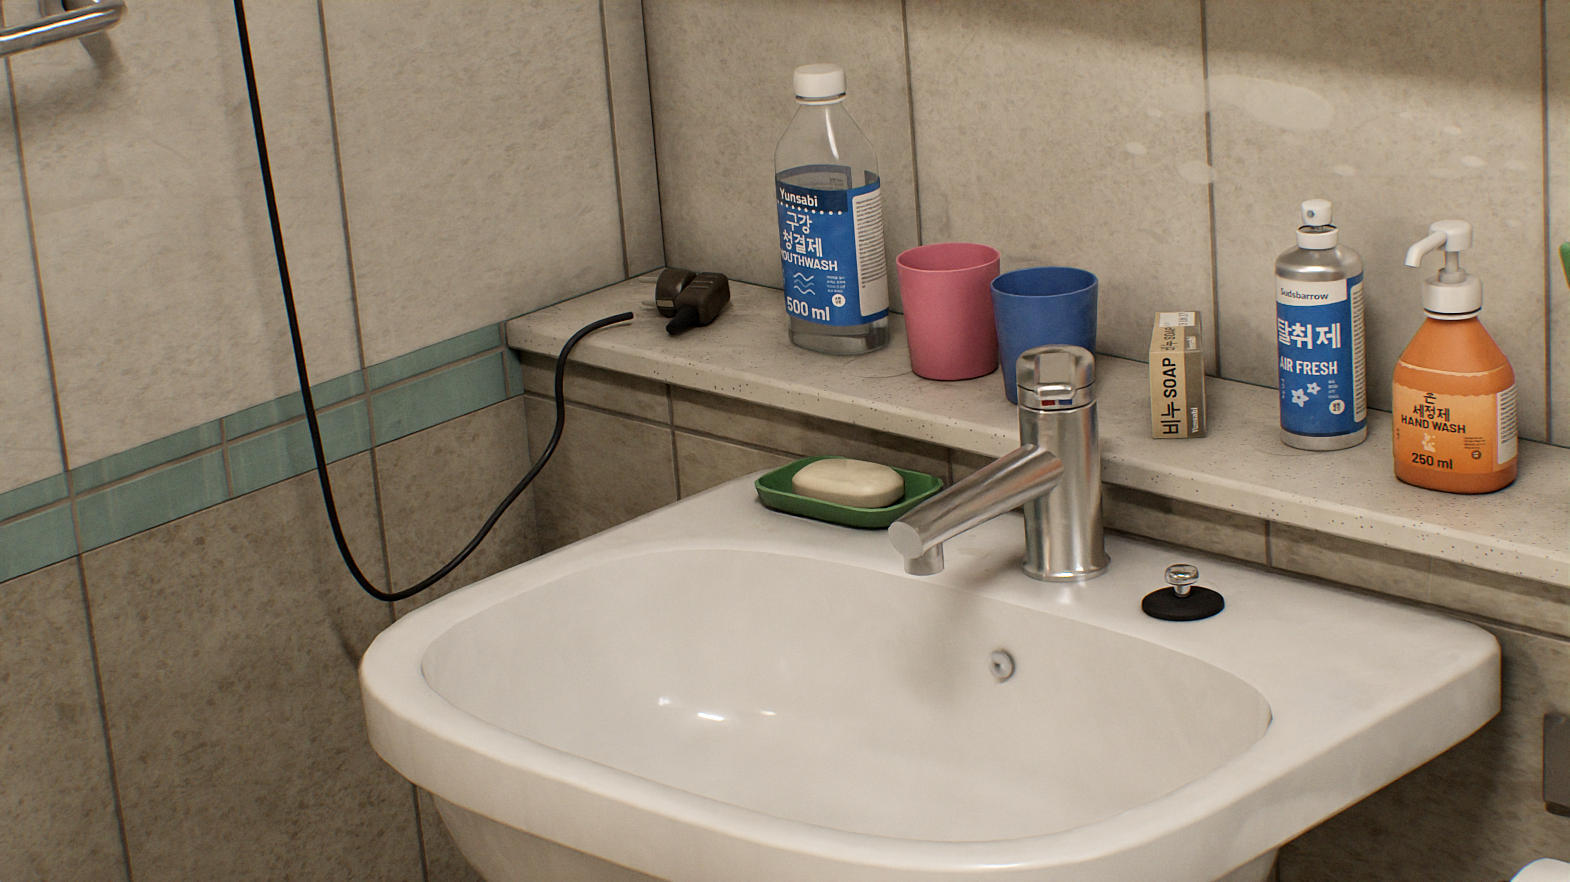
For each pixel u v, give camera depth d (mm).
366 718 2267
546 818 2123
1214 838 2016
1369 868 2349
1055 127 2537
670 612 2447
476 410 2728
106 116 2443
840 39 2645
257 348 2571
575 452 2739
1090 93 2508
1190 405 2386
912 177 2640
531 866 2192
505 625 2375
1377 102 2352
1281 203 2428
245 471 2583
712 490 2532
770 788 2389
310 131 2568
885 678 2397
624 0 2756
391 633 2323
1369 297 2404
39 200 2417
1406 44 2324
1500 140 2299
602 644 2430
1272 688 2157
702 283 2689
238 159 2528
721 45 2726
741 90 2726
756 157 2737
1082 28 2495
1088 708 2290
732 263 2788
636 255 2814
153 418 2518
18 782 2493
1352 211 2392
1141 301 2534
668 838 2056
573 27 2725
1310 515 2279
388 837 2745
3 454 2435
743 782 2399
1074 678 2293
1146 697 2254
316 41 2557
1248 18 2400
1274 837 2056
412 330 2669
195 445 2547
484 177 2691
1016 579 2342
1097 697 2283
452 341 2697
